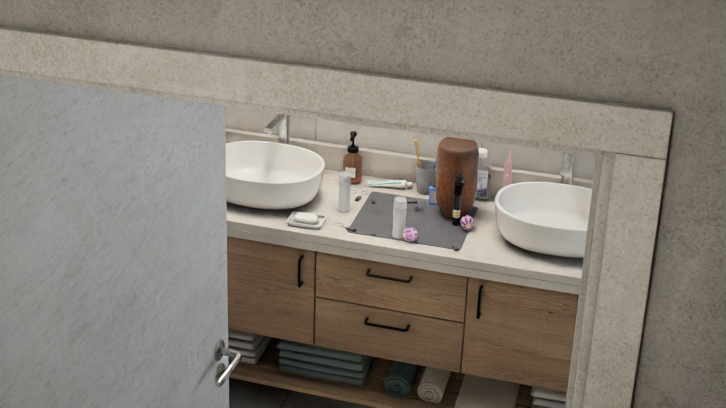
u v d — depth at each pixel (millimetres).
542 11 1123
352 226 3747
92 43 1273
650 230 1149
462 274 3579
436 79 1179
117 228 2069
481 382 3988
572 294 3516
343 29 1191
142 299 2207
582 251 3517
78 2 1275
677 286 1173
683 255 1160
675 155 1129
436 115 1178
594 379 1222
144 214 2169
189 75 1249
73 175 1893
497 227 3763
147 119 2130
